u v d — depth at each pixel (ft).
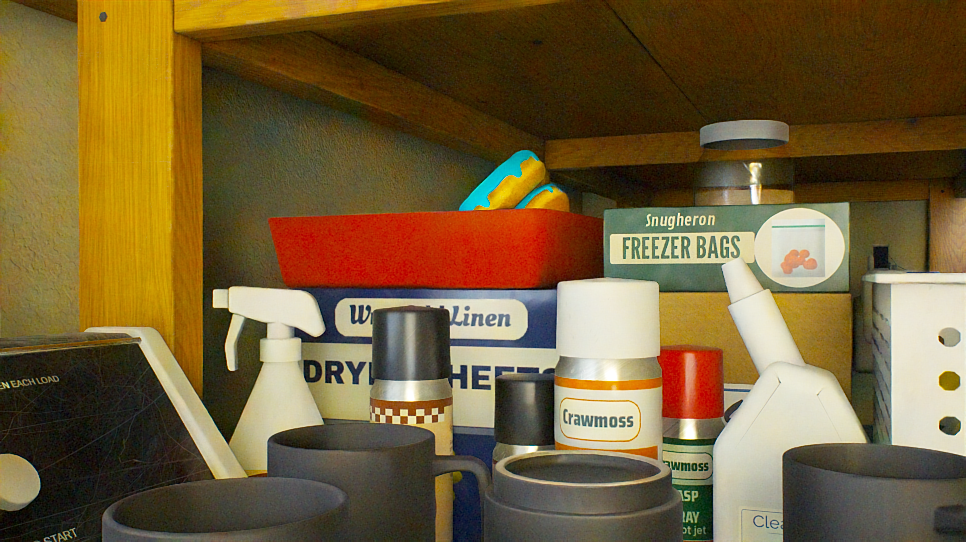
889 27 2.785
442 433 2.137
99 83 2.289
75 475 1.717
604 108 4.084
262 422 2.389
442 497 2.137
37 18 2.638
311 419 2.423
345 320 2.875
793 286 2.533
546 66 3.271
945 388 2.575
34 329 2.622
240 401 3.513
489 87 3.628
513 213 2.619
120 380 1.970
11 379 1.739
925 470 1.446
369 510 1.434
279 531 0.993
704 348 2.206
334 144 4.169
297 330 2.934
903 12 2.629
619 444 1.926
